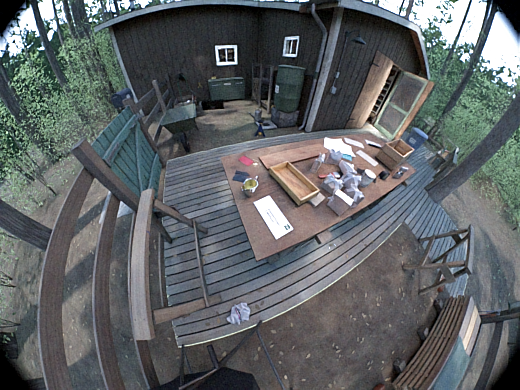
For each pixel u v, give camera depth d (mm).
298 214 682
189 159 2100
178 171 1919
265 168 886
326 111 2531
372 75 2015
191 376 336
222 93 3757
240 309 923
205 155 2171
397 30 1143
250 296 1026
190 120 1934
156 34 1963
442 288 796
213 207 1562
